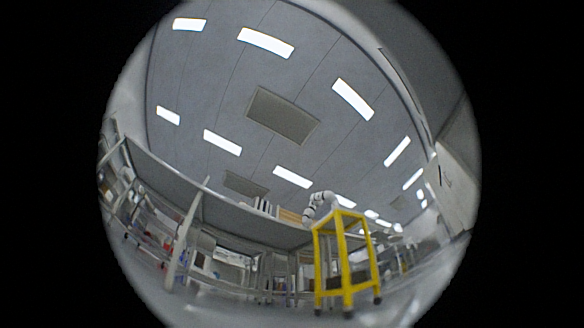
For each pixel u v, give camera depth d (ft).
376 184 10.274
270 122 7.345
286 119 7.106
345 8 0.639
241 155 8.858
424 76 0.905
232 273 11.790
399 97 5.425
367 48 3.745
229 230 4.132
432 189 5.165
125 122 3.607
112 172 2.821
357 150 8.253
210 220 3.810
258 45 4.488
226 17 3.081
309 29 3.905
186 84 5.346
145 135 6.898
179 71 4.636
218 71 5.237
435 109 1.173
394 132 7.038
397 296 1.296
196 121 7.096
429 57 0.634
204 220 3.898
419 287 0.979
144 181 2.913
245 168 9.581
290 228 3.650
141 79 3.430
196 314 0.732
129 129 4.342
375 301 1.512
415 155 7.959
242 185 10.705
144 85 4.095
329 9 2.381
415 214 15.306
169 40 2.853
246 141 8.168
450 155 1.115
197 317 0.662
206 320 0.702
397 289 1.881
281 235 4.013
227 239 4.609
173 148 8.404
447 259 1.109
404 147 7.585
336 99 6.301
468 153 0.716
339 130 7.469
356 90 5.804
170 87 5.160
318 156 8.729
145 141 7.176
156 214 10.370
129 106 3.451
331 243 4.988
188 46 3.709
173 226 15.581
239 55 4.800
